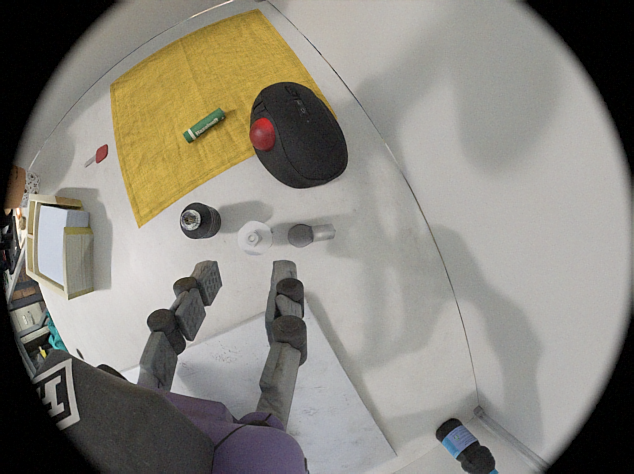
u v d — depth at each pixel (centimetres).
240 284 21.2
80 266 15.1
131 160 18.0
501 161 11.0
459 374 27.4
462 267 21.6
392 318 24.2
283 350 6.5
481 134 11.3
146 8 9.9
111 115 16.6
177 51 17.4
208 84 18.9
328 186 22.2
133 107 17.2
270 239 14.2
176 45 17.2
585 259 6.6
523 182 10.0
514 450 15.5
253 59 19.6
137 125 17.7
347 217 22.7
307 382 21.5
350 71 19.3
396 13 9.3
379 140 22.8
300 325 7.5
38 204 10.9
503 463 15.2
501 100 8.2
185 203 19.8
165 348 6.3
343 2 11.6
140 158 18.2
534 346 13.3
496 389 22.2
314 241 21.0
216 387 19.8
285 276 10.5
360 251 23.1
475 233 17.3
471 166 13.9
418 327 25.0
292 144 17.4
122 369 18.7
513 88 6.8
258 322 20.3
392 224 23.5
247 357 20.3
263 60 19.8
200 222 15.5
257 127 16.8
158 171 18.8
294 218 21.8
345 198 22.5
